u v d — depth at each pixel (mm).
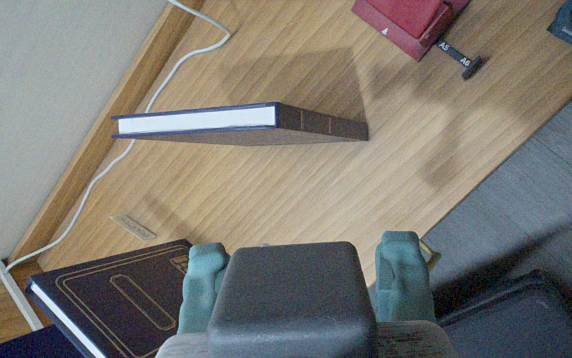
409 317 142
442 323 1114
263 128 341
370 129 554
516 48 482
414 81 529
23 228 771
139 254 593
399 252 176
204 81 662
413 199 534
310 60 586
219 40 648
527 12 477
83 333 437
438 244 1275
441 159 519
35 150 659
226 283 96
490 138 496
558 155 1142
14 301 756
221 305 88
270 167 618
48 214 765
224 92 647
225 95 647
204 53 660
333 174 577
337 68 570
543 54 472
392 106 541
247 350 82
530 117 478
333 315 82
